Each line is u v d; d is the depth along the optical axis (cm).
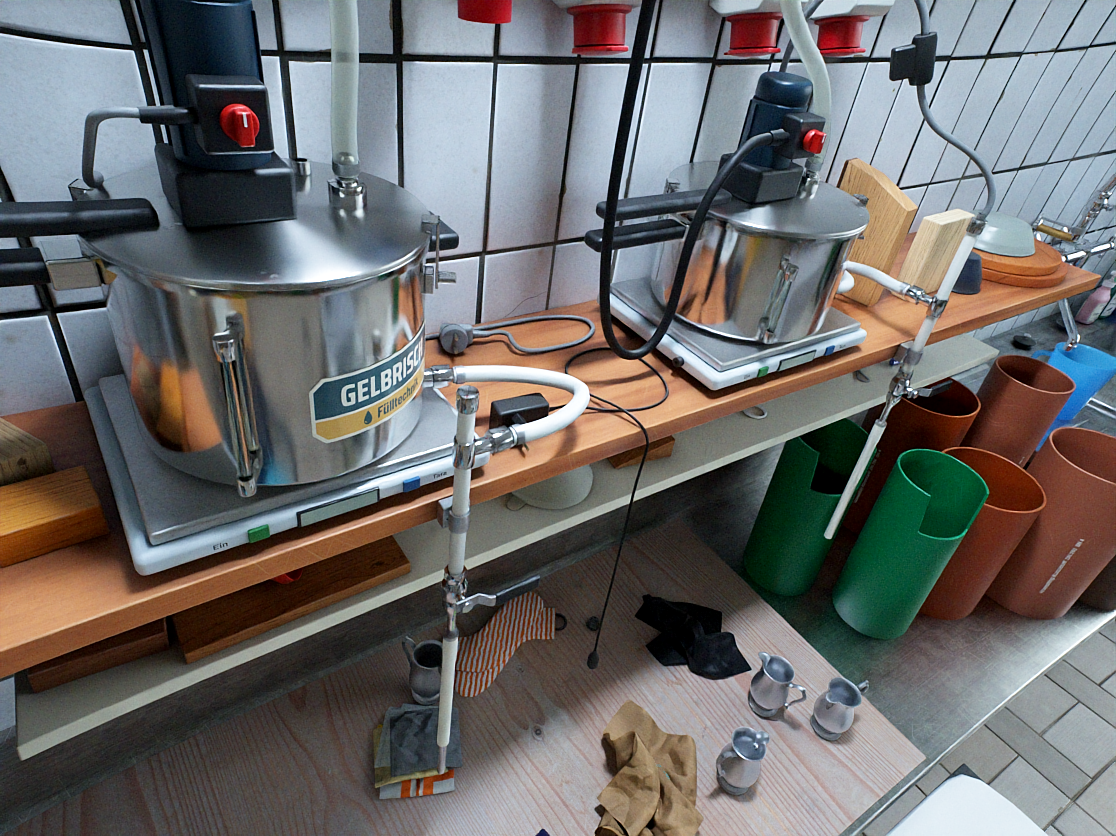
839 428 151.1
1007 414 167.4
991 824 128.8
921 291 118.8
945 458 144.1
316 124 81.6
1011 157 177.7
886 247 127.1
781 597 158.6
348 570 91.9
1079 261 208.8
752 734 120.1
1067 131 186.0
